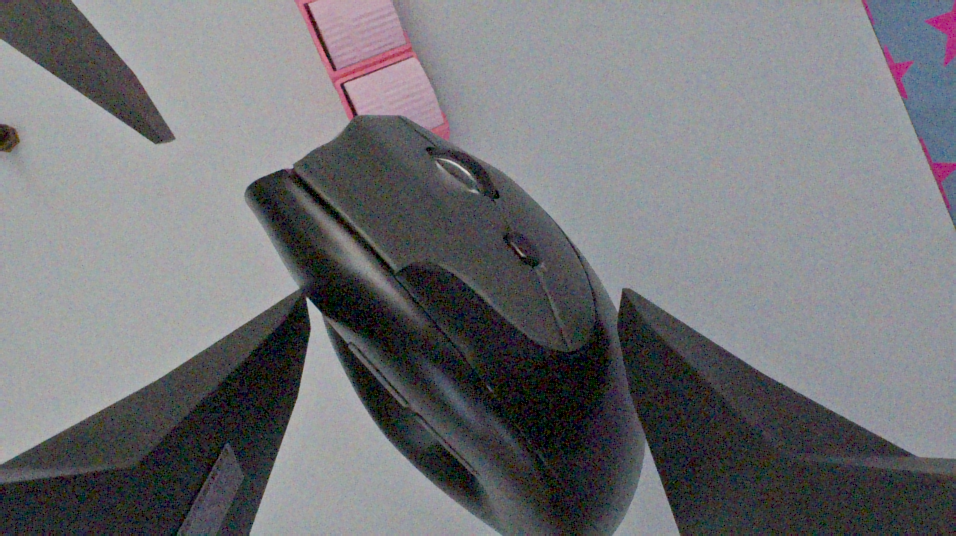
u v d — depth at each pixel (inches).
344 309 4.01
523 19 17.59
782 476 2.91
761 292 16.86
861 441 2.99
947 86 16.74
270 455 4.24
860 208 17.52
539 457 4.22
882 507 2.31
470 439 4.12
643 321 4.36
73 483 2.41
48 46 4.04
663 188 17.11
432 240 4.14
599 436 4.49
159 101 16.31
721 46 17.99
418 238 4.09
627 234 16.81
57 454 2.86
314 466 15.15
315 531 14.91
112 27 16.53
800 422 3.15
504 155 16.88
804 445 2.96
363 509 15.08
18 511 2.16
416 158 4.84
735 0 18.27
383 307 3.84
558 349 4.27
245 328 4.17
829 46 18.29
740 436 3.24
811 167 17.60
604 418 4.56
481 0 17.58
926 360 16.94
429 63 17.13
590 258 16.61
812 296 16.96
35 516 2.24
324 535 14.91
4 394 14.82
